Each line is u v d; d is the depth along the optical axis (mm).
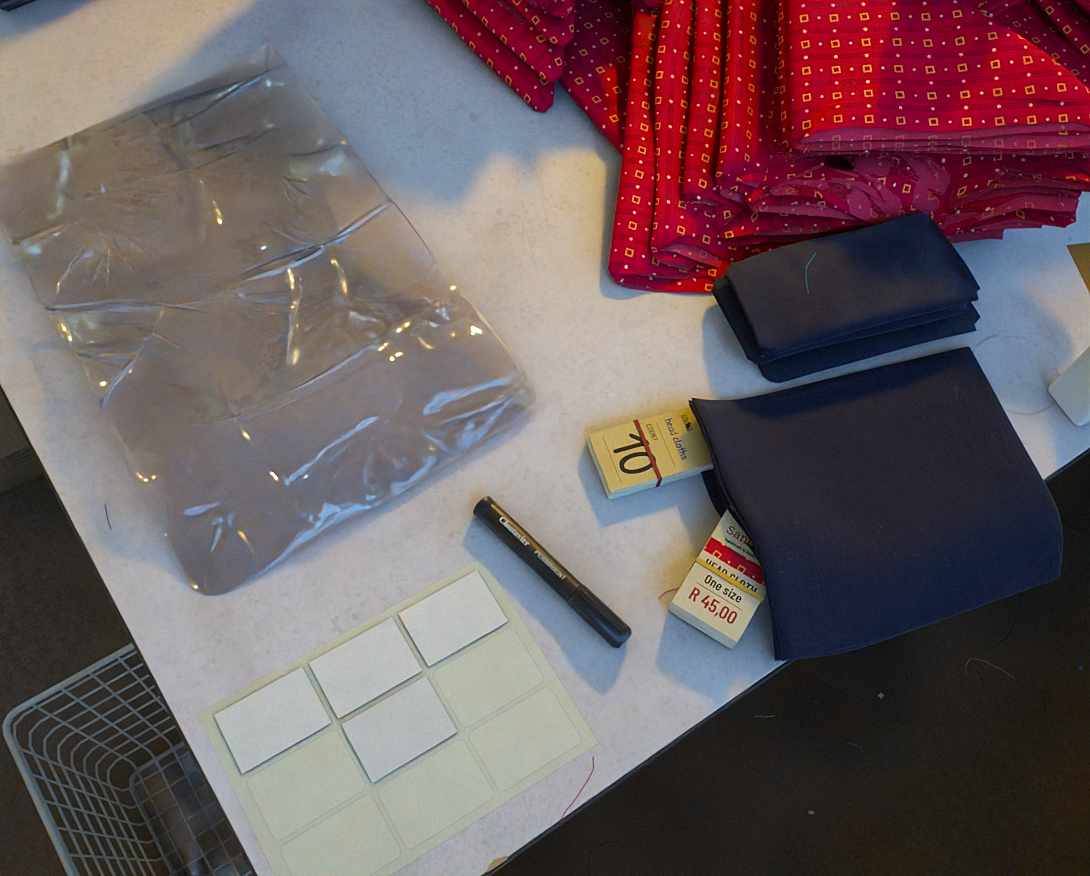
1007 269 902
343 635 713
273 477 759
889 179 869
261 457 765
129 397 777
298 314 821
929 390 833
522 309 841
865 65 857
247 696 690
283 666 700
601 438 782
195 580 721
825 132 847
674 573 754
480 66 952
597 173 909
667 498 779
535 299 846
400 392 798
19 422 762
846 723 1632
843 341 834
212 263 835
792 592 729
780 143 888
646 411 810
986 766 1622
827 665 1670
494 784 679
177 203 857
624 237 857
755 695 1639
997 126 831
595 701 708
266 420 779
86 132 880
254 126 899
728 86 887
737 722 1618
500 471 777
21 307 802
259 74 925
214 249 840
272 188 872
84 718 1537
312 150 893
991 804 1597
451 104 929
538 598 737
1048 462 821
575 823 1533
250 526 741
